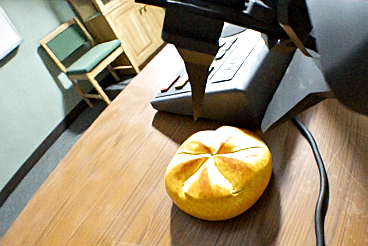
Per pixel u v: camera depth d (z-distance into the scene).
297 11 0.095
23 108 1.874
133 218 0.245
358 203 0.158
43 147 2.059
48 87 2.044
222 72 0.279
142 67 2.477
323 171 0.187
